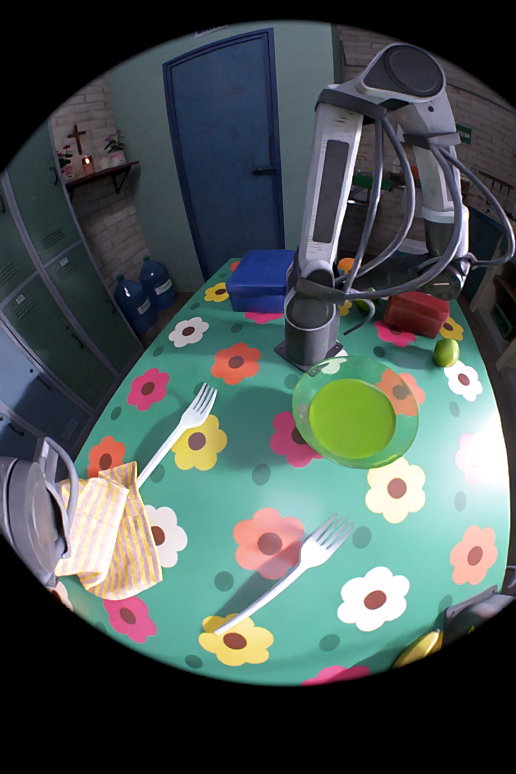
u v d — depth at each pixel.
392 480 0.233
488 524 0.160
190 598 0.135
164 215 1.369
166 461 0.259
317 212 0.189
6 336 0.457
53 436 0.723
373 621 0.110
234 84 0.599
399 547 0.174
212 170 1.070
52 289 0.668
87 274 0.855
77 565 0.105
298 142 0.856
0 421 0.413
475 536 0.155
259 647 0.093
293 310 0.260
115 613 0.089
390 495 0.221
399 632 0.090
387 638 0.087
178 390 0.339
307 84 0.567
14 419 0.495
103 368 1.084
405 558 0.162
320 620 0.121
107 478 0.222
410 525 0.190
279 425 0.296
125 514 0.197
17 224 0.368
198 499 0.227
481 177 1.217
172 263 1.727
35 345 0.623
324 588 0.151
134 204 1.310
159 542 0.182
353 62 0.752
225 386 0.343
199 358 0.384
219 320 0.453
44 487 0.058
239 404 0.320
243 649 0.089
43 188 0.412
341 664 0.068
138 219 1.421
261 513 0.218
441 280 0.235
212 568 0.167
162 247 1.612
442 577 0.131
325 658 0.078
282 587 0.148
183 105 0.701
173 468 0.253
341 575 0.160
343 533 0.196
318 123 0.123
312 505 0.223
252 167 1.014
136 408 0.315
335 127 0.123
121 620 0.084
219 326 0.440
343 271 0.467
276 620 0.123
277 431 0.291
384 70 0.063
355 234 2.250
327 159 0.148
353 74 0.870
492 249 1.226
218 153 0.975
